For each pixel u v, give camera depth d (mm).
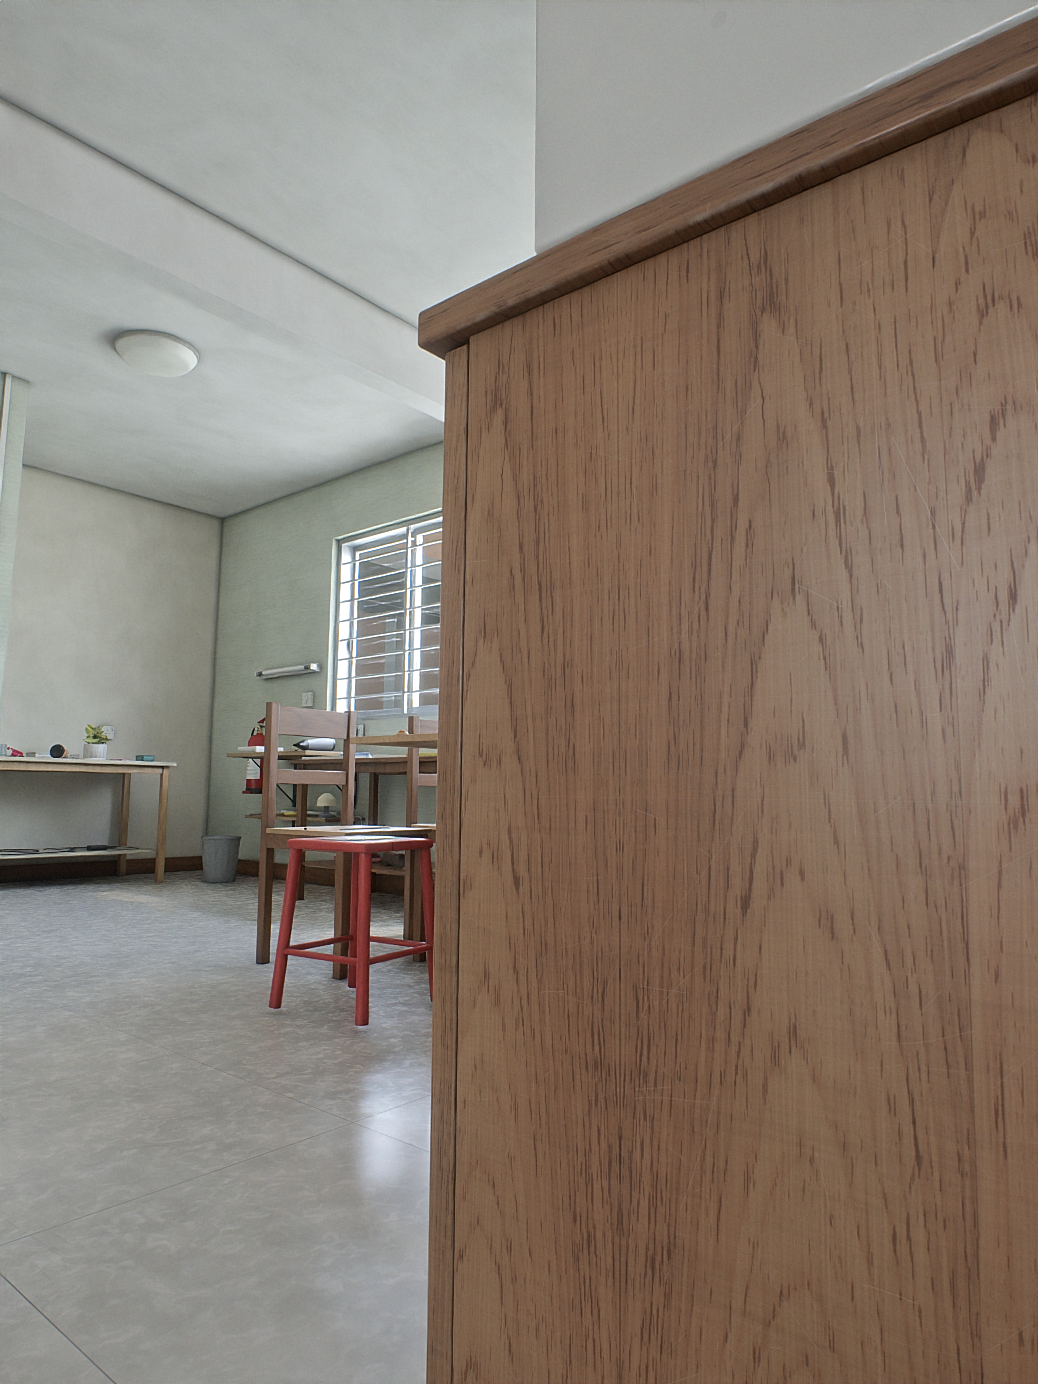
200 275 3005
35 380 4328
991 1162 280
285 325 3271
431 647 5036
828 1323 308
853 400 335
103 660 5786
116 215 2781
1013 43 299
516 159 2783
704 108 403
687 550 376
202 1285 1007
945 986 295
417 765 3477
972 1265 281
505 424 452
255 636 6110
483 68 2425
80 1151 1376
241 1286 1007
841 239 344
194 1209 1193
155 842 5979
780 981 332
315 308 3387
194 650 6302
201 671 6334
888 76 348
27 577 5448
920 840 304
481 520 457
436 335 479
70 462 5430
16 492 4263
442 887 452
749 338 366
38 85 2483
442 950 448
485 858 433
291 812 5247
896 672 315
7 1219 1151
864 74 354
